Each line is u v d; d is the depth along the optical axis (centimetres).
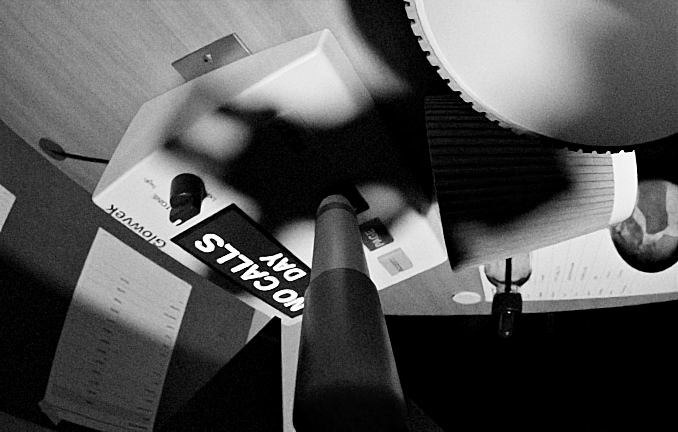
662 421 143.6
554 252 37.1
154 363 53.7
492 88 10.4
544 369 193.5
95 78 27.4
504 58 11.1
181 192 23.2
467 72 9.8
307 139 23.7
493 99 10.2
